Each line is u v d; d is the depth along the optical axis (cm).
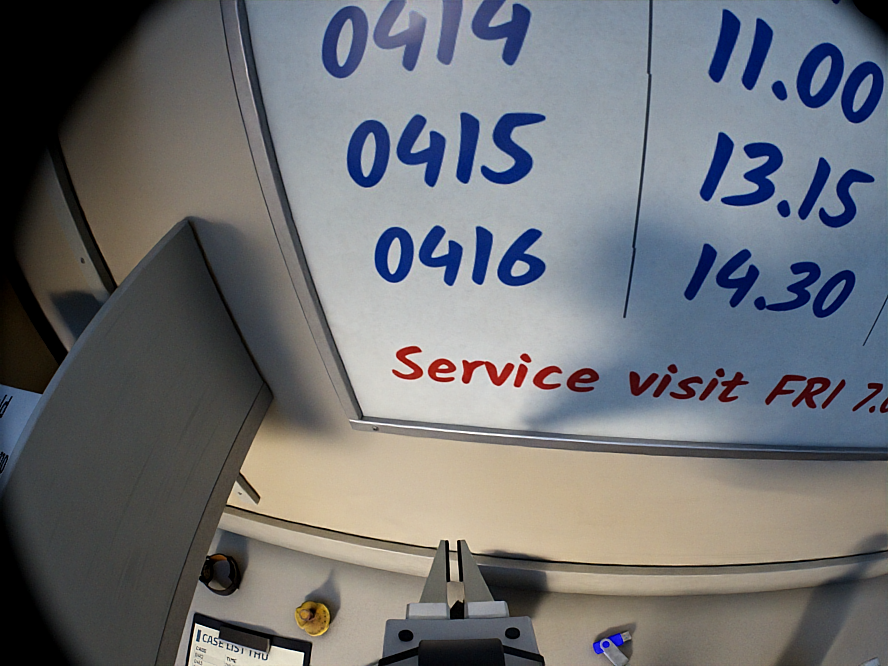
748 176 18.3
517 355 29.3
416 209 22.5
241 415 33.4
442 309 27.3
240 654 54.4
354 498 51.3
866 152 15.3
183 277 25.2
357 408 35.2
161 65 16.4
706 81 15.4
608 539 50.6
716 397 29.7
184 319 25.9
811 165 16.9
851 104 13.8
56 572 13.8
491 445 39.2
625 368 28.9
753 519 44.5
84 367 17.4
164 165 21.9
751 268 22.0
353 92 17.8
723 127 16.9
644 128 17.8
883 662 45.2
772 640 53.3
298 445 44.3
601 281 24.4
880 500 40.0
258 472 51.2
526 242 23.3
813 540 48.1
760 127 16.3
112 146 20.2
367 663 55.8
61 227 23.8
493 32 15.3
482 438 35.4
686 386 29.3
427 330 28.7
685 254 22.3
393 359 31.1
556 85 16.9
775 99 15.1
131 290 20.6
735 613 57.4
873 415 28.5
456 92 17.7
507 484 43.7
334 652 56.6
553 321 26.9
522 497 45.3
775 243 20.6
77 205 23.4
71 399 16.4
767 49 13.4
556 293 25.4
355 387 33.9
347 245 24.6
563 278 24.6
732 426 31.7
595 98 17.1
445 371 31.3
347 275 26.2
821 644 50.9
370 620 60.2
